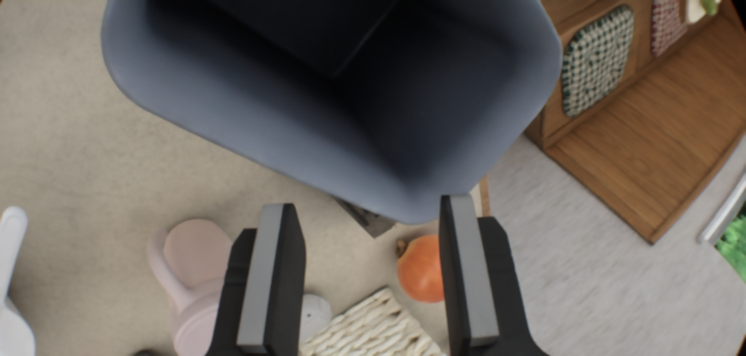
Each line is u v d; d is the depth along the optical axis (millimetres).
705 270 1087
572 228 1315
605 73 1365
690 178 1267
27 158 247
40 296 312
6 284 236
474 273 86
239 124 168
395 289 588
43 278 305
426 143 273
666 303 1078
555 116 1417
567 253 1271
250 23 275
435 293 478
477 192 543
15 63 208
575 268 1234
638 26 1365
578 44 1217
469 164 259
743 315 940
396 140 286
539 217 1372
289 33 294
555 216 1358
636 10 1302
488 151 256
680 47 1640
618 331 1082
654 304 1090
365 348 519
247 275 94
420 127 278
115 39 121
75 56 230
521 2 197
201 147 318
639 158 1376
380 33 319
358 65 323
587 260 1238
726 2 1591
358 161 226
